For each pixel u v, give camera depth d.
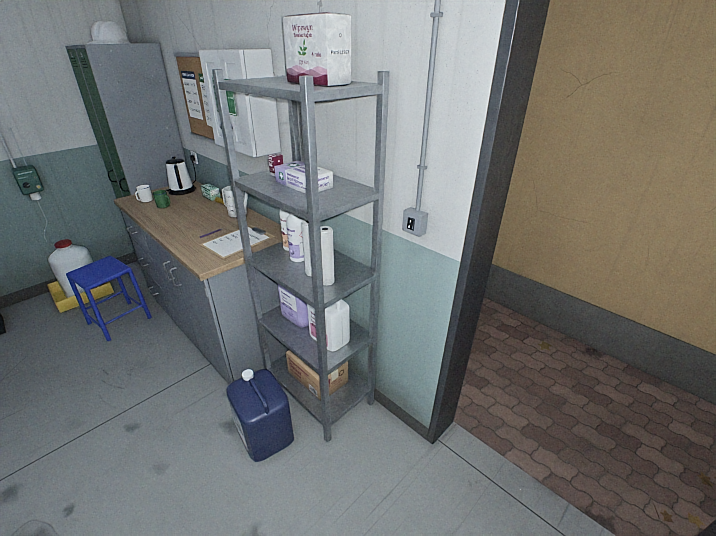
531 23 0.971
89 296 2.333
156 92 2.489
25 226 2.742
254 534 1.526
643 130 1.869
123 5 2.598
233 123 1.780
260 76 1.631
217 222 2.124
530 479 1.730
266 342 2.046
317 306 1.423
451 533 1.534
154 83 2.460
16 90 2.416
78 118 2.728
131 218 2.237
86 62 2.226
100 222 3.111
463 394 2.164
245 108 1.654
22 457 1.785
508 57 0.957
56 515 1.562
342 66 1.125
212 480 1.720
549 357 2.421
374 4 1.175
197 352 2.443
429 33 1.084
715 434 1.914
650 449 1.850
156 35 2.389
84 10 2.506
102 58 2.204
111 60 2.240
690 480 1.706
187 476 1.733
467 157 1.152
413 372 1.770
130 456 1.811
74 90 2.645
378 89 1.207
